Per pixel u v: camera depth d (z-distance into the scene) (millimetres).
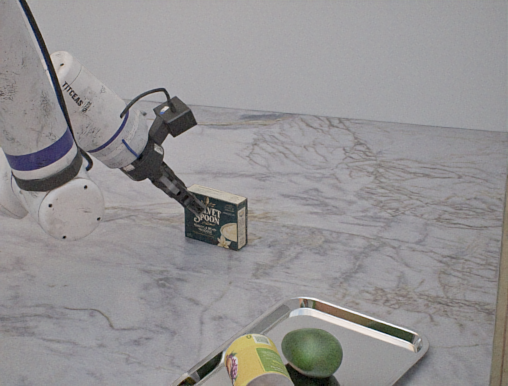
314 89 2545
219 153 2403
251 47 2543
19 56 1608
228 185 2270
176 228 2117
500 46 2393
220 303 1886
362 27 2456
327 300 1853
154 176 1957
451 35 2411
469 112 2471
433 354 1746
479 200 2191
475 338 1781
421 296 1892
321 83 2535
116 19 2603
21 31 1607
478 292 1899
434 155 2373
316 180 2281
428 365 1721
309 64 2523
